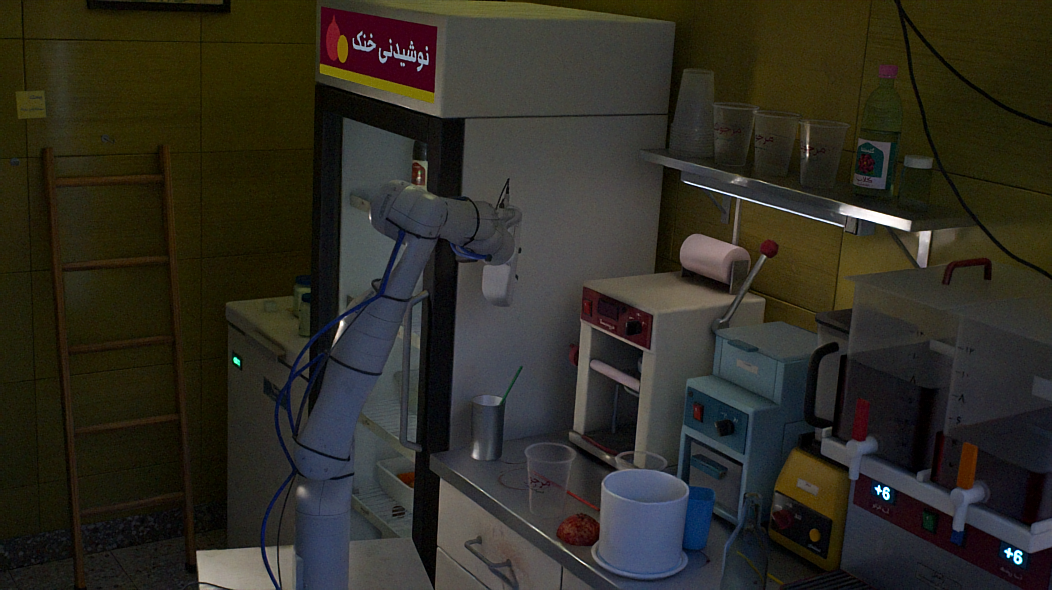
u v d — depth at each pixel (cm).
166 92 387.0
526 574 246.2
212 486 426.6
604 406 276.7
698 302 258.9
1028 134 216.8
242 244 411.8
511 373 281.7
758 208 271.9
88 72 373.2
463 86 258.0
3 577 390.7
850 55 247.4
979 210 226.1
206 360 414.6
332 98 297.3
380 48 275.5
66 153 375.3
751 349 240.6
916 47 234.4
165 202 388.1
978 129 224.9
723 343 250.4
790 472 233.3
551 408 290.2
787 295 267.0
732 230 279.1
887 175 232.4
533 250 277.0
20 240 374.1
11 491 390.3
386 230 205.5
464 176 263.1
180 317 392.1
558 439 281.2
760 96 268.5
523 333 280.9
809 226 260.2
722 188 258.0
